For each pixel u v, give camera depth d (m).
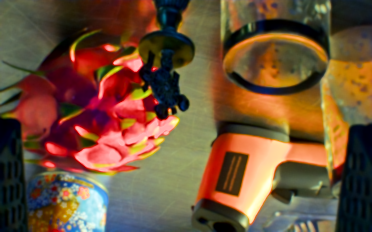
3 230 0.117
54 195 0.671
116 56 0.490
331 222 0.714
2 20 0.515
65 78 0.479
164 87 0.286
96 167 0.503
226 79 0.553
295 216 0.716
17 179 0.127
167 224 0.759
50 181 0.680
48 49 0.538
